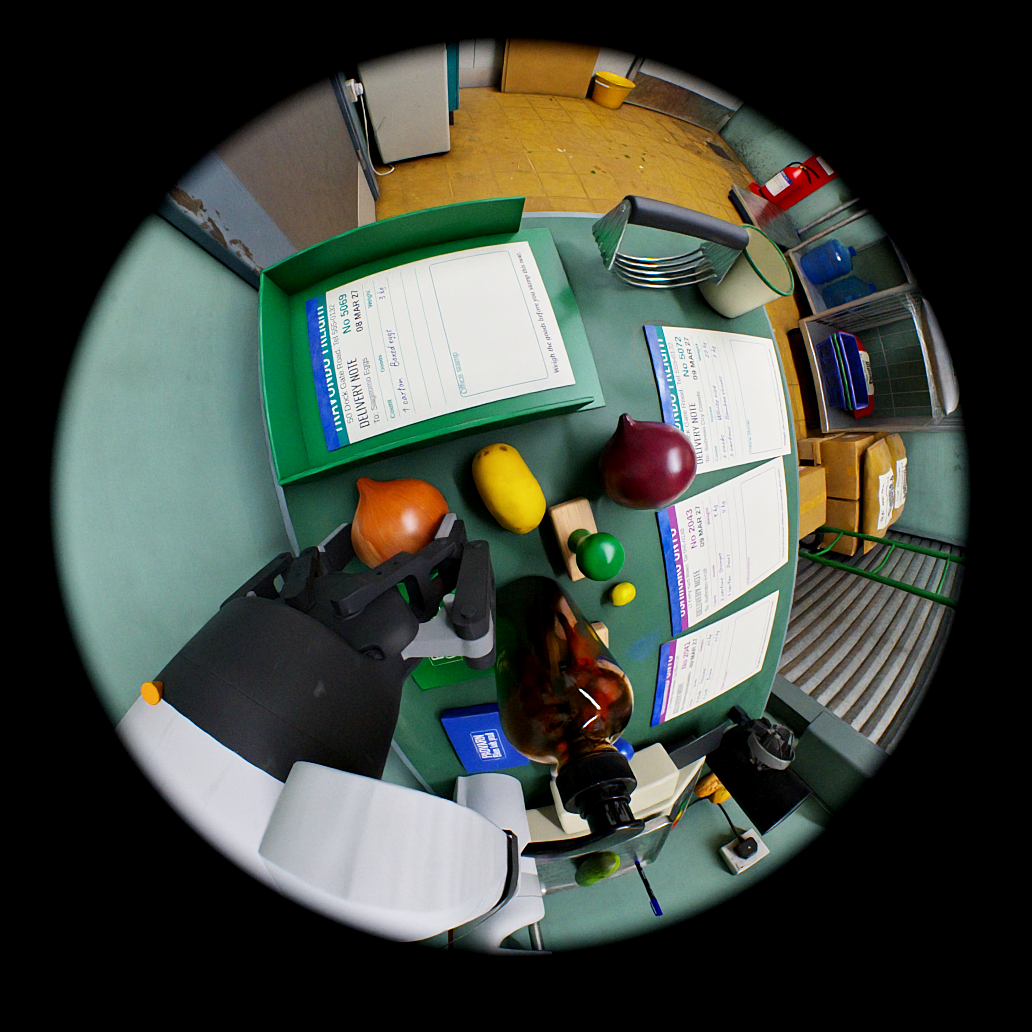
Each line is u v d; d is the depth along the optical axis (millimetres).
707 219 130
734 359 245
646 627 269
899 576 564
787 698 492
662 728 298
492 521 240
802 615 781
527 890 118
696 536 261
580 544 189
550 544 247
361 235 159
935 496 538
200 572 127
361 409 212
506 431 233
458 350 215
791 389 1082
